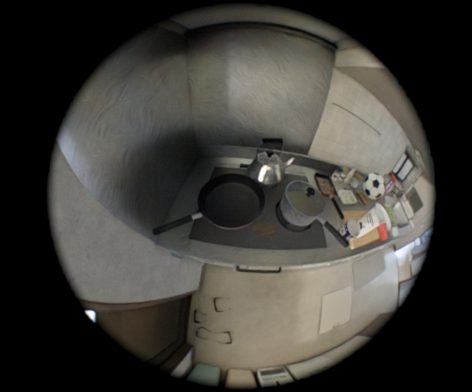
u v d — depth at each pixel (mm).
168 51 136
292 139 601
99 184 134
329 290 775
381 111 213
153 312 306
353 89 233
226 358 310
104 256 128
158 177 384
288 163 534
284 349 367
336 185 631
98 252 111
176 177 519
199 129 607
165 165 418
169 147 419
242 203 463
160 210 413
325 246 378
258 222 455
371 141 414
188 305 722
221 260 362
